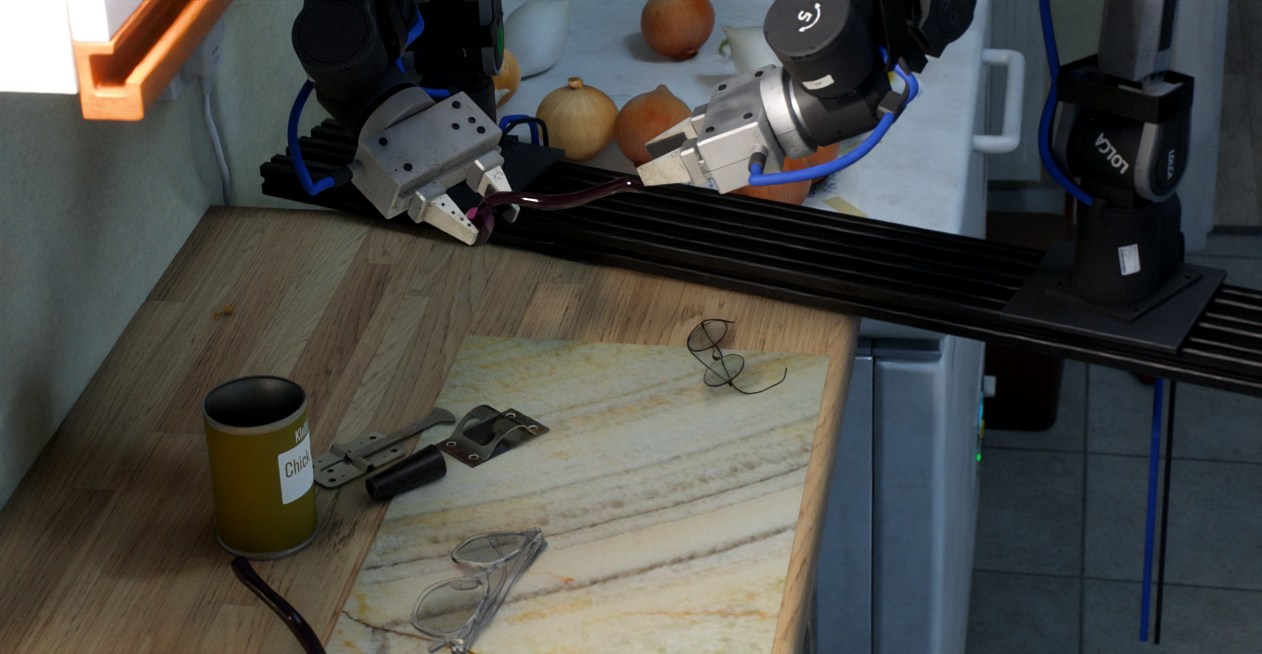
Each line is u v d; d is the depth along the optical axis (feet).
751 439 6.512
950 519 8.432
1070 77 6.574
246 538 6.171
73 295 6.888
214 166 7.980
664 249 7.273
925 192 8.117
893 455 7.839
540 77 9.131
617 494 6.330
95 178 7.009
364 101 6.139
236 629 5.943
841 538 8.009
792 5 5.583
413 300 7.301
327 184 6.028
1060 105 13.400
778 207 7.438
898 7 5.600
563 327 7.101
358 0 6.018
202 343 7.165
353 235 7.691
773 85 5.742
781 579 5.962
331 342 7.118
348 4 6.018
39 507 6.469
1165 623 10.692
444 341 7.078
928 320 6.921
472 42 7.471
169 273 7.556
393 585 6.052
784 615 5.842
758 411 6.630
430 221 6.066
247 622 5.965
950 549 8.534
